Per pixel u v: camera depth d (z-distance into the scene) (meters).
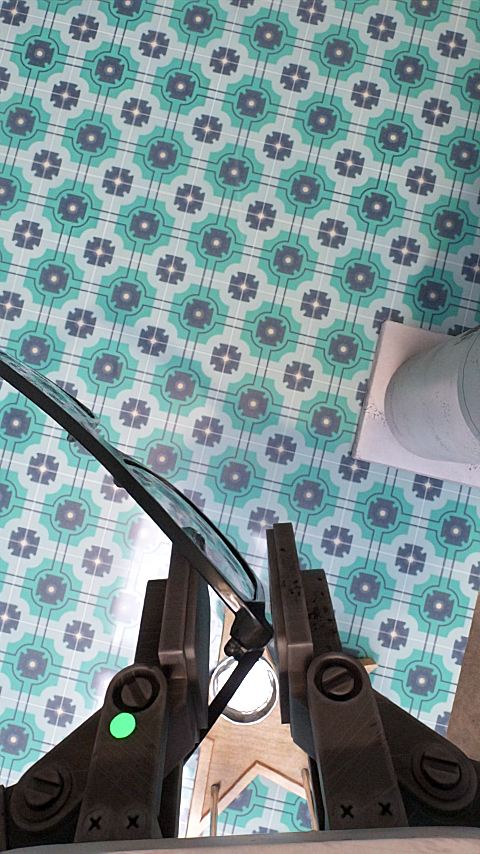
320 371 0.454
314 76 0.465
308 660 0.109
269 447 0.451
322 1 0.468
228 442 0.451
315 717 0.096
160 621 0.125
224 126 0.463
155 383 0.453
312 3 0.468
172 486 0.177
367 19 0.468
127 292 0.456
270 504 0.449
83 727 0.104
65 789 0.093
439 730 0.442
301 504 0.449
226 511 0.449
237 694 0.361
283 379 0.454
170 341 0.455
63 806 0.092
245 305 0.456
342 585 0.446
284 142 0.463
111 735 0.096
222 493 0.449
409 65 0.466
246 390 0.453
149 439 0.451
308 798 0.392
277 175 0.461
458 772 0.090
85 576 0.446
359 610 0.446
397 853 0.072
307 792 0.399
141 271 0.457
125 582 0.446
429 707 0.442
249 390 0.453
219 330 0.455
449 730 1.252
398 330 0.444
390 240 0.459
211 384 0.453
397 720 0.100
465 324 0.456
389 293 0.457
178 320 0.456
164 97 0.464
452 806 0.087
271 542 0.135
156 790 0.088
